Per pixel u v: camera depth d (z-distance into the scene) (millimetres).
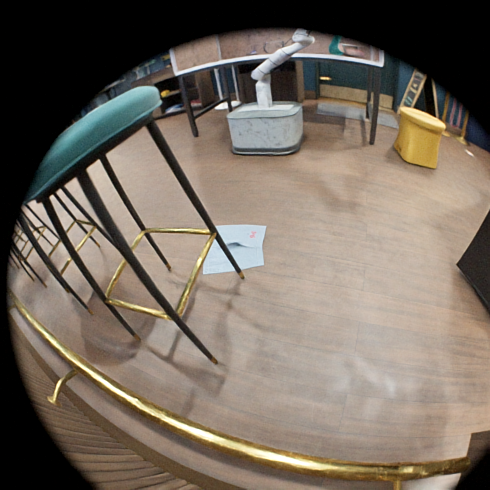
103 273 1027
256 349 783
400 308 810
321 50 1293
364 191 1163
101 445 396
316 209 1100
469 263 770
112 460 352
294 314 837
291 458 411
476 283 765
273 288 896
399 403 640
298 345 779
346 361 736
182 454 605
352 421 634
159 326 851
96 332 854
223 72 1677
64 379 487
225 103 2457
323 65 1919
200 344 655
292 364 748
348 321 806
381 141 1537
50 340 583
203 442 437
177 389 725
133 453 480
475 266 741
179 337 823
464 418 556
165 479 407
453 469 317
